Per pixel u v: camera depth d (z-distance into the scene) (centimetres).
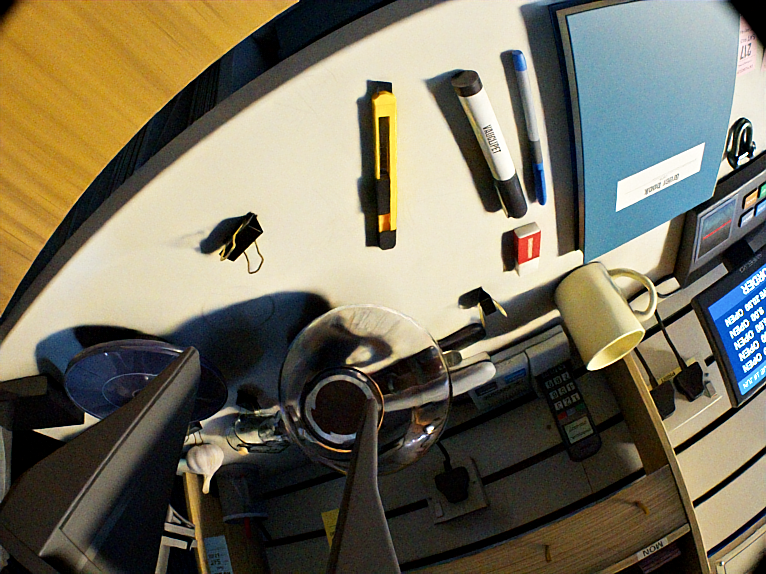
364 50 20.1
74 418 37.8
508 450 63.2
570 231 37.9
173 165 22.7
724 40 18.5
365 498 8.9
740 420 45.5
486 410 67.8
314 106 22.3
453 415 70.0
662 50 19.8
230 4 14.0
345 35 20.7
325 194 27.8
